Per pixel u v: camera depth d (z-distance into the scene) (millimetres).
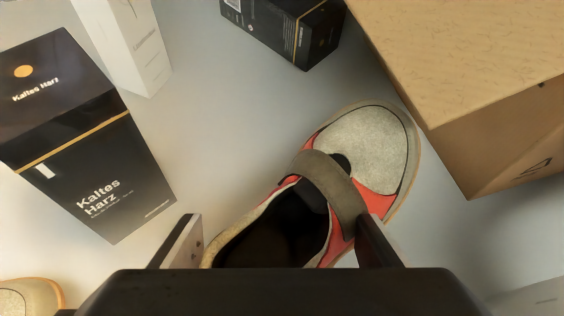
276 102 308
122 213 213
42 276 220
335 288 84
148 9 257
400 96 320
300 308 78
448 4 163
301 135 291
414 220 255
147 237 237
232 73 324
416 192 268
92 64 152
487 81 142
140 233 238
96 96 143
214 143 281
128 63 268
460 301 80
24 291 192
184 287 84
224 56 336
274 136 289
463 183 265
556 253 248
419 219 256
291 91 317
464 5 160
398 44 162
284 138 288
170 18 361
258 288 84
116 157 176
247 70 328
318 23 288
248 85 317
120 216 214
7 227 235
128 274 88
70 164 158
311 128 295
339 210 148
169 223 243
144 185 209
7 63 150
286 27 306
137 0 243
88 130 152
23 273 220
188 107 300
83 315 76
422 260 240
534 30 145
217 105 303
